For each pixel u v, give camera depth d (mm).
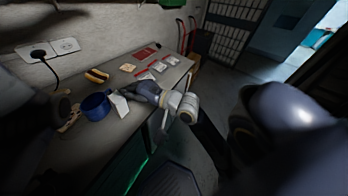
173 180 632
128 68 640
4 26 343
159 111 600
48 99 217
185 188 611
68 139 332
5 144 166
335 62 1195
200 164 857
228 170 283
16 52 359
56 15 432
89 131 356
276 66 2432
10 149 156
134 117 411
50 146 313
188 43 1914
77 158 298
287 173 68
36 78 449
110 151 319
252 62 2468
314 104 133
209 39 1671
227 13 1791
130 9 705
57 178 241
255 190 65
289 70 2341
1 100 146
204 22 2077
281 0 2197
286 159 85
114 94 384
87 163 292
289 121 124
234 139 214
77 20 494
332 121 117
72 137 337
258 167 92
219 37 2043
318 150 80
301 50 3622
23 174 141
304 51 3567
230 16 1779
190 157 887
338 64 1161
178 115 271
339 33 1171
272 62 2586
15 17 354
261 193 61
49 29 429
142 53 815
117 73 609
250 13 1589
